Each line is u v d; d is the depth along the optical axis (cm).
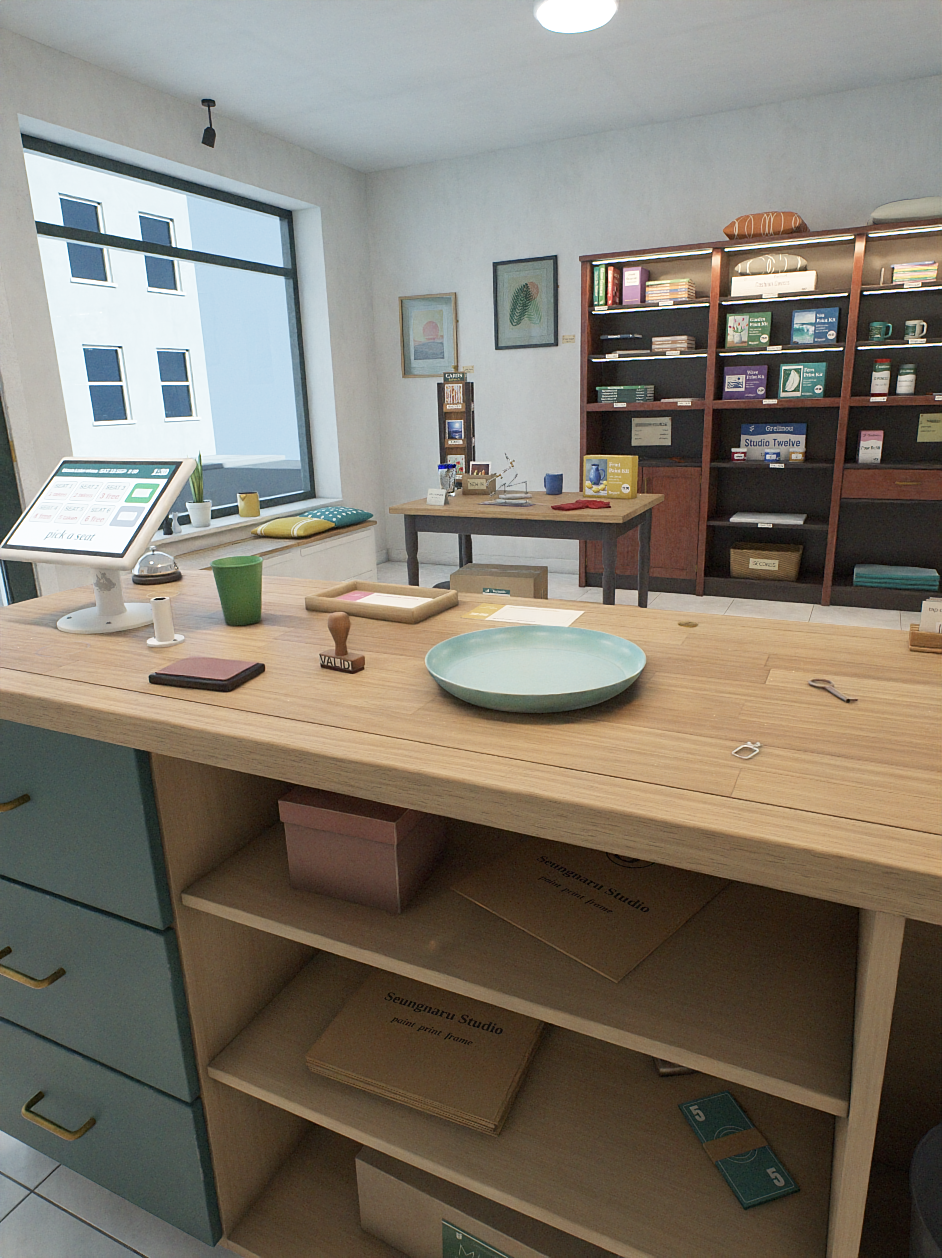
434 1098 97.0
